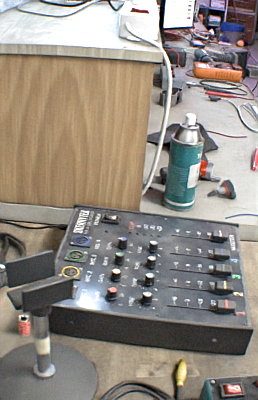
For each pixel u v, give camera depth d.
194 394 0.525
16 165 0.835
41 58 0.738
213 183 1.002
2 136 0.808
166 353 0.582
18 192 0.862
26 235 0.788
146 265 0.656
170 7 2.077
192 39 2.434
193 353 0.584
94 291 0.607
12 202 0.873
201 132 1.218
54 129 0.798
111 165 0.827
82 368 0.534
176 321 0.564
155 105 1.423
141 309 0.583
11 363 0.529
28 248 0.757
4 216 0.885
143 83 0.752
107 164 0.826
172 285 0.628
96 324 0.580
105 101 0.770
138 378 0.543
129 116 0.781
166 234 0.734
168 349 0.589
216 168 1.068
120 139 0.802
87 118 0.786
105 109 0.777
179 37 2.396
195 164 0.847
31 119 0.791
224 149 1.168
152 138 1.179
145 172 1.023
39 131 0.801
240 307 0.595
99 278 0.631
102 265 0.656
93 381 0.521
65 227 0.770
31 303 0.423
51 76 0.752
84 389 0.507
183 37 2.390
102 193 0.855
